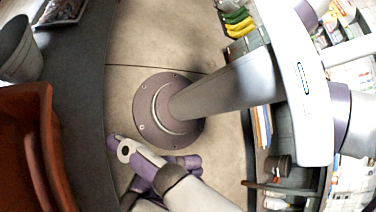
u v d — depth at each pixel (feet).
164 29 3.161
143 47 2.724
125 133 2.211
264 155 3.716
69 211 0.468
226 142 3.682
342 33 1.871
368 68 1.288
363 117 0.268
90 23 1.408
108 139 0.296
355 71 1.813
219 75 1.308
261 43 3.043
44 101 0.537
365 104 0.267
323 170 1.718
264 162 3.646
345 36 1.699
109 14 1.615
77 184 1.016
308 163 0.523
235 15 5.028
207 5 4.754
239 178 3.772
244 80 1.045
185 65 3.338
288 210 3.616
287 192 2.407
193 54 3.586
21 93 0.387
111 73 2.227
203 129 3.281
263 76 0.901
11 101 0.336
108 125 2.051
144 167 0.232
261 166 3.521
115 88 2.239
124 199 0.185
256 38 3.146
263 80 0.912
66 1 0.978
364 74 1.490
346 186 1.734
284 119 4.395
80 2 1.165
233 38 5.065
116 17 2.389
